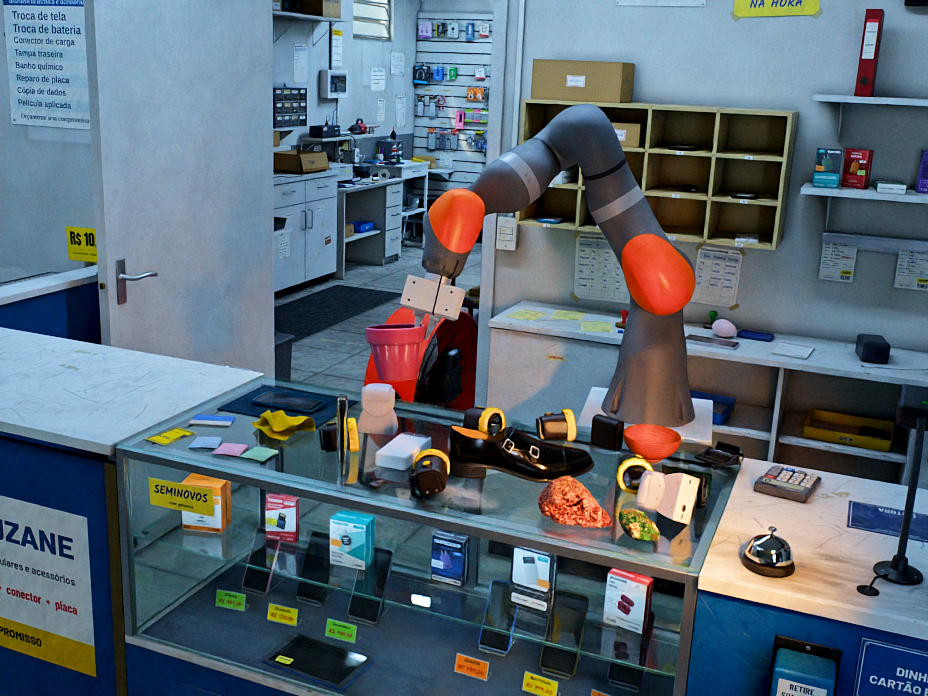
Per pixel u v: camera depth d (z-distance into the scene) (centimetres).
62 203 452.0
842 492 197.7
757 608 161.2
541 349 338.0
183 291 363.3
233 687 210.0
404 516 183.8
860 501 193.8
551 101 329.8
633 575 185.3
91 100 311.4
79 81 432.7
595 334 329.5
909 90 309.6
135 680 221.1
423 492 187.4
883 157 316.6
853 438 311.3
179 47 343.1
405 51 976.7
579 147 239.2
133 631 218.8
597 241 358.7
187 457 204.2
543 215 359.3
